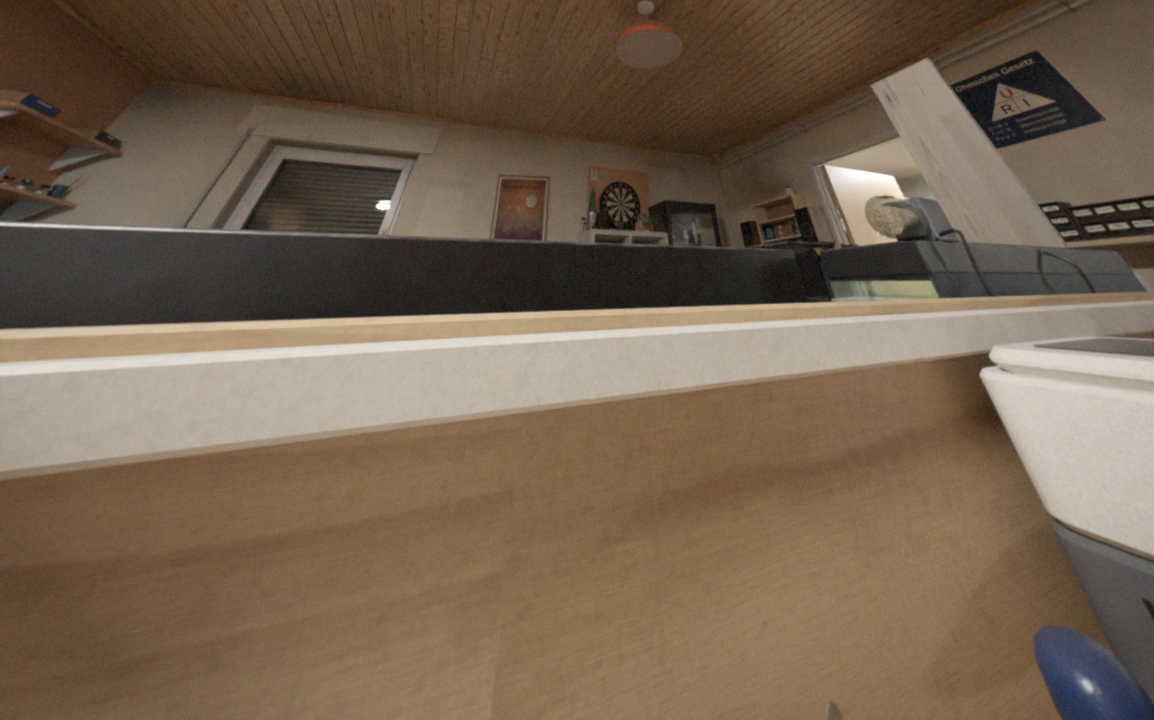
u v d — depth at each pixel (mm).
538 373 150
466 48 2361
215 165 2466
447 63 2507
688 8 2066
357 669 106
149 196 2255
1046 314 303
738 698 130
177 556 105
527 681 115
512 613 122
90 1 1941
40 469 97
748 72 2683
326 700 101
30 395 103
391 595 115
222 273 264
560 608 126
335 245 298
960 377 249
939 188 902
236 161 2523
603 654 124
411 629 113
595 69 2605
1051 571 198
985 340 258
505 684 113
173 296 249
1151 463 164
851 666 146
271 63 2472
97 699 90
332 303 277
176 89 2627
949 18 2180
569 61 2512
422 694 107
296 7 2006
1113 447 174
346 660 106
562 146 3596
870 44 2397
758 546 156
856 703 141
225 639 101
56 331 119
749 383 181
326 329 143
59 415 103
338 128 2879
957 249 455
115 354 120
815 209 2836
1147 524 162
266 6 2001
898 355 223
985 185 824
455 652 113
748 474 170
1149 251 1515
